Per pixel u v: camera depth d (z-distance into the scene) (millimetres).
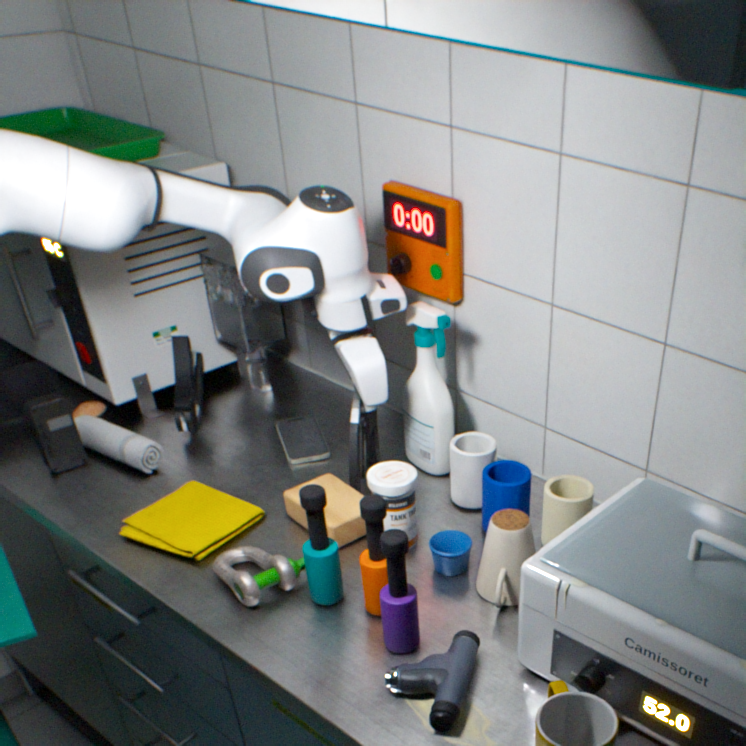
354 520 1330
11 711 2304
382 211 1439
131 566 1290
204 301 1617
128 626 1517
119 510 1394
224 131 1586
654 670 991
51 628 1853
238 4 1410
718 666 929
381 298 1284
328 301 1254
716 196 1074
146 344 1568
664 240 1147
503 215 1290
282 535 1360
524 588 1055
